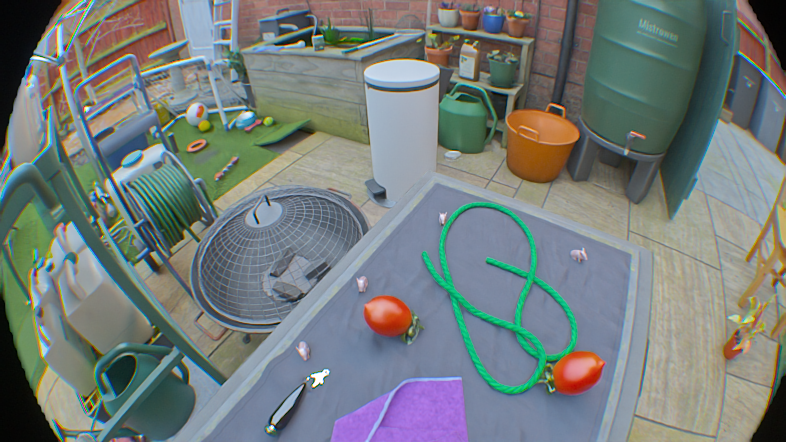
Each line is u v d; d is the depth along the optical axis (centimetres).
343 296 51.4
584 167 160.9
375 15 219.7
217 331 106.5
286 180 173.5
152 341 77.6
